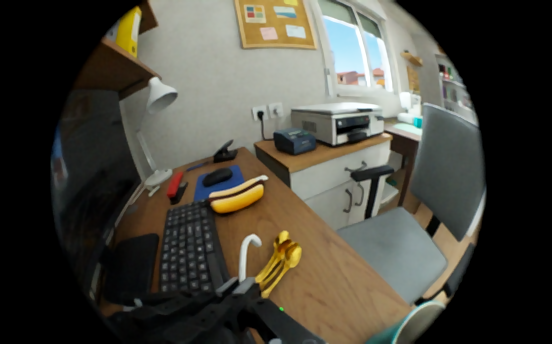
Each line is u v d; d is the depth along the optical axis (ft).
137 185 1.248
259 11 1.889
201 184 1.806
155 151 2.440
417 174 1.650
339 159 2.138
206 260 0.819
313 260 0.781
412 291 0.859
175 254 0.847
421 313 0.173
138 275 0.690
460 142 0.725
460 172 0.790
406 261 1.224
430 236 1.341
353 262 0.702
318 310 0.525
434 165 1.283
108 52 0.370
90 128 0.552
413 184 1.762
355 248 1.687
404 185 2.736
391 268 1.255
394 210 2.033
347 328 0.400
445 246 1.921
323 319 0.478
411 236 1.488
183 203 1.515
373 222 1.975
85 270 0.268
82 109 0.407
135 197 1.859
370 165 2.486
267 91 2.762
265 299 0.254
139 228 1.208
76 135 0.390
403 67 3.736
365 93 3.724
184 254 0.836
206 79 2.299
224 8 1.682
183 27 1.635
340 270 0.684
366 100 3.650
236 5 1.670
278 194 1.403
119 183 0.934
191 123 2.521
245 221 1.161
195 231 1.024
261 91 2.726
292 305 0.576
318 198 2.274
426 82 4.430
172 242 0.926
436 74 3.316
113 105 0.856
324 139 2.286
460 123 0.644
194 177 2.069
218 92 2.474
